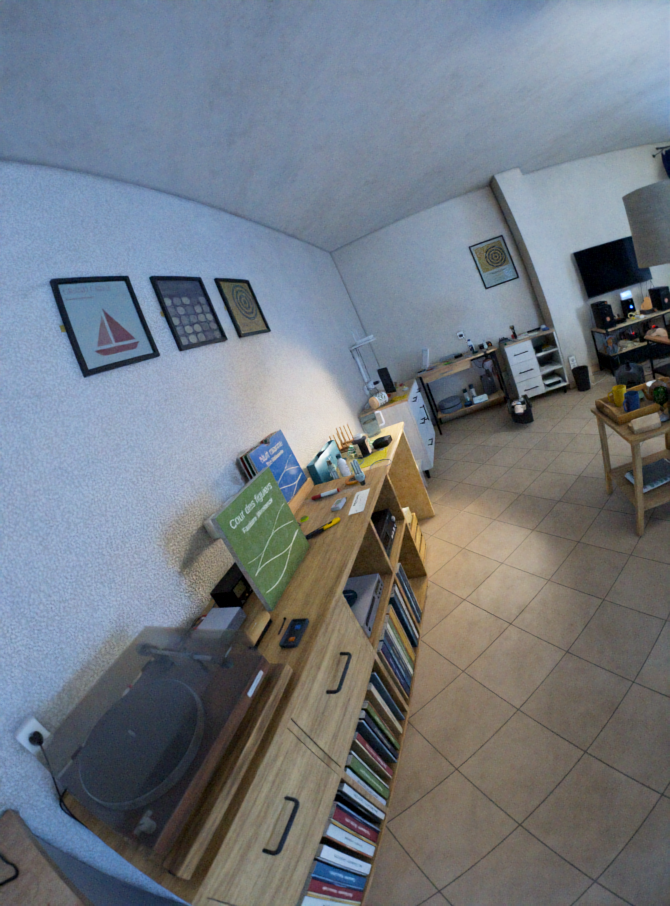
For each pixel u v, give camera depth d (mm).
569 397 3342
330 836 521
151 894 375
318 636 764
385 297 4097
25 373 731
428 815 737
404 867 583
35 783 384
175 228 1484
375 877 572
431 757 946
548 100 1510
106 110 741
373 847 611
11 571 578
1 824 242
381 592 1249
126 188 1202
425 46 944
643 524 1346
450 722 1055
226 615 910
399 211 3393
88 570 769
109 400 986
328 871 453
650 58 846
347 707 770
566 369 3467
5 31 234
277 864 370
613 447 2159
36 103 528
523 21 758
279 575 1007
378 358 4393
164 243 1389
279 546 1054
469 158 2393
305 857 425
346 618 917
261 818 410
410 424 2980
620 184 2740
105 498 888
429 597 1777
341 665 816
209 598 1117
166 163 1228
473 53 1014
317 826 498
